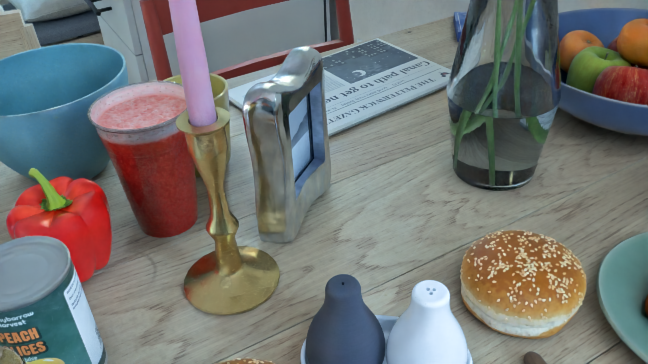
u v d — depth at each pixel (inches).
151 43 40.44
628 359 18.95
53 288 16.68
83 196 22.01
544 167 27.63
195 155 19.01
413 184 27.06
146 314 21.52
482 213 25.18
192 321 21.16
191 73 17.62
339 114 31.75
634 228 23.95
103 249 22.44
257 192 23.09
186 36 17.01
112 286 22.74
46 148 25.10
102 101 23.44
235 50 64.35
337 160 28.92
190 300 21.80
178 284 22.67
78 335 17.97
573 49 31.73
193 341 20.43
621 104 25.47
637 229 23.90
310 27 67.65
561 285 19.19
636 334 19.04
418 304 16.72
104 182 28.37
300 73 22.73
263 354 19.86
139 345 20.39
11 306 16.07
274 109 20.90
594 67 29.21
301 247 24.02
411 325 17.18
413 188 26.82
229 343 20.29
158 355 20.01
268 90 20.86
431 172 27.74
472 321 20.55
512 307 19.05
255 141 21.70
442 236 24.14
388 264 23.00
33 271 17.30
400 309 21.15
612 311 19.75
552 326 19.34
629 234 23.68
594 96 25.97
